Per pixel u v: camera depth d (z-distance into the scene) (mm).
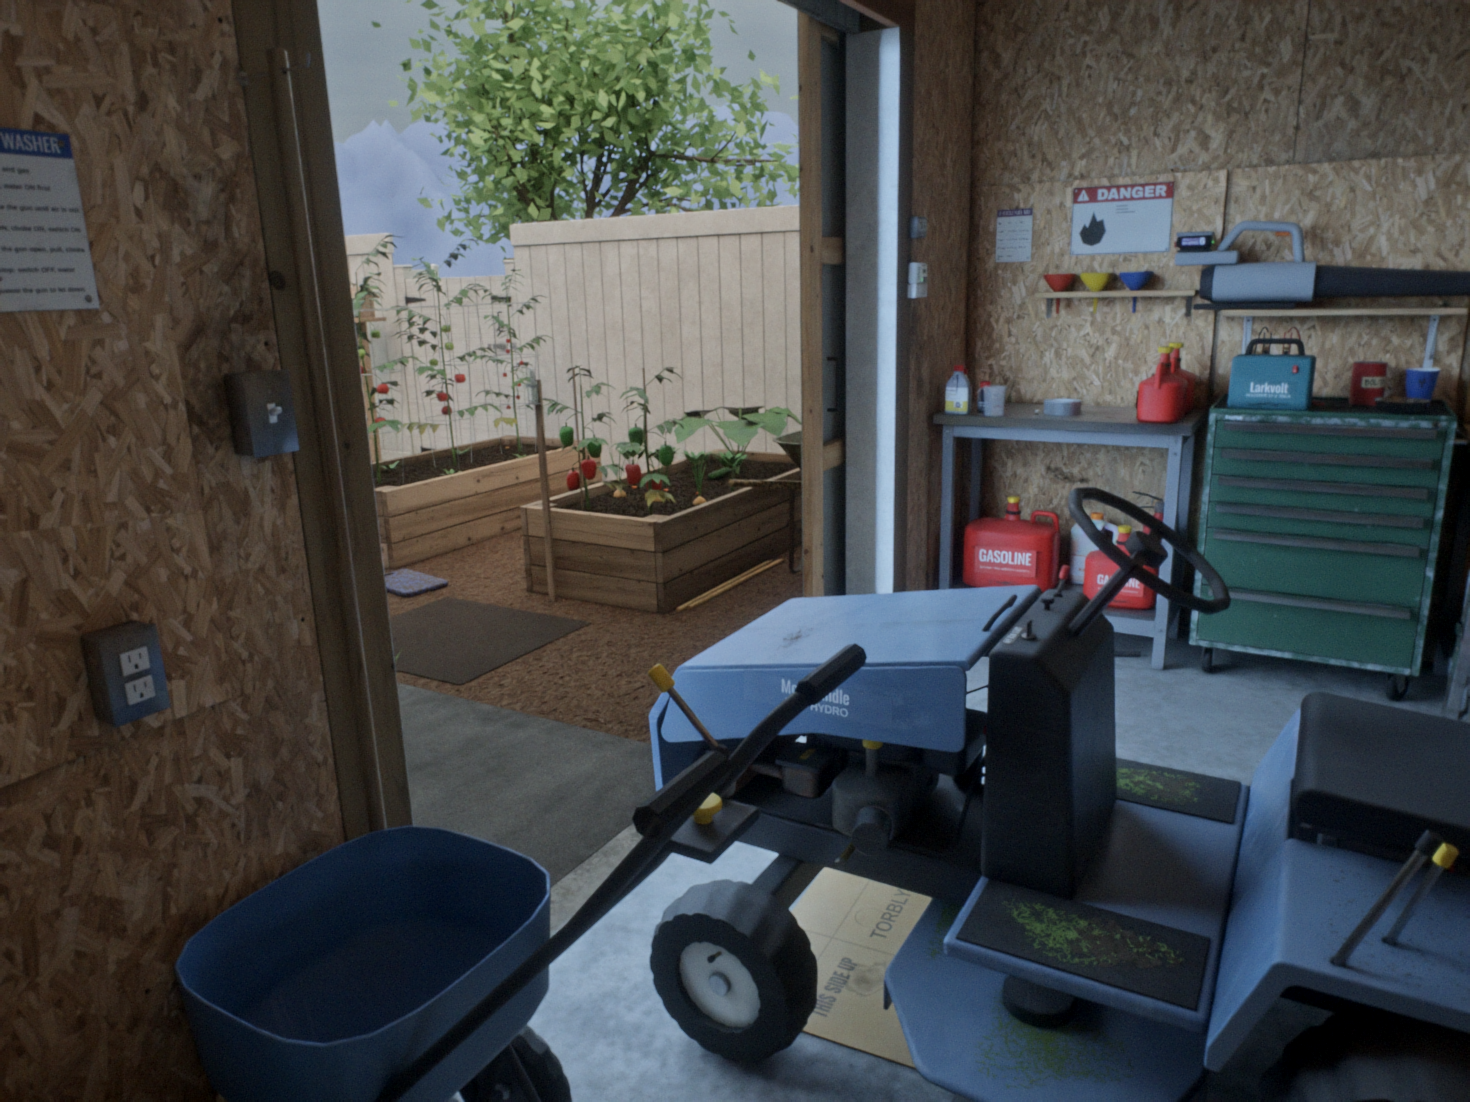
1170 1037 1665
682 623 4338
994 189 4020
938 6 3572
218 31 1347
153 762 1372
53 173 1181
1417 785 1514
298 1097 1190
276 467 1489
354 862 1588
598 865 2546
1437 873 1305
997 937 1645
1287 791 1783
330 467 1465
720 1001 1874
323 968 1547
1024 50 3860
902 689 1759
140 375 1294
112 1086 1369
